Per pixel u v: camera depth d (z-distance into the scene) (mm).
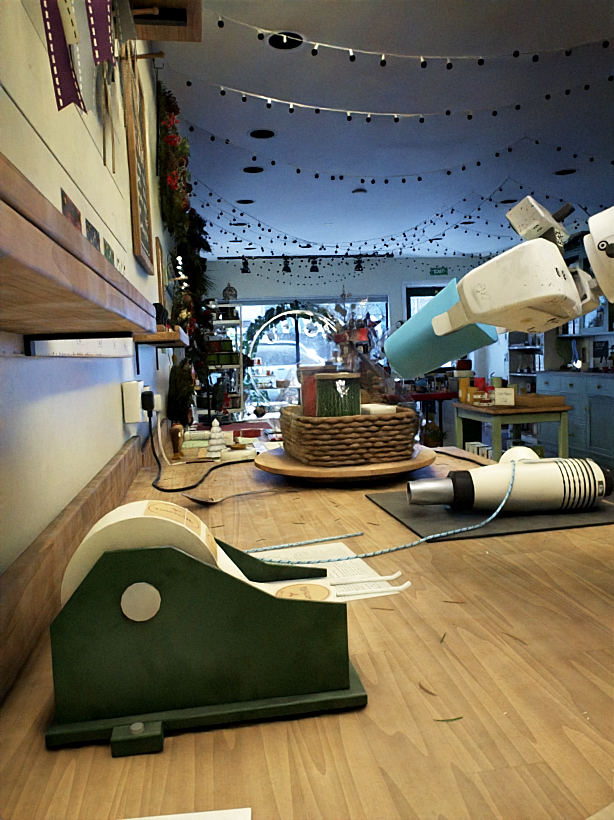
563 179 5052
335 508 959
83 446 874
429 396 5684
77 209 805
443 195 5423
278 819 321
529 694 426
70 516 685
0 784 356
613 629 518
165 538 405
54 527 638
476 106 3454
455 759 362
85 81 602
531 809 321
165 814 327
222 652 404
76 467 822
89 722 392
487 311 505
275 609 408
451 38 2686
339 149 4091
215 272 8586
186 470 1338
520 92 3287
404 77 3051
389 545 766
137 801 338
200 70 2892
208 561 410
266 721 407
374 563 703
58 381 747
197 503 996
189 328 3264
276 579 477
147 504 436
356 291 8918
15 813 332
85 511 759
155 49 2681
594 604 569
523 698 422
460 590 615
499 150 3876
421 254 8718
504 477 852
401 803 328
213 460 1746
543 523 820
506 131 3874
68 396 797
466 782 342
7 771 367
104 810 332
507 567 673
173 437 1790
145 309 532
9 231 161
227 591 402
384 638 518
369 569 682
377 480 1132
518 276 493
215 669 404
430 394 5689
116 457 1091
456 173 4758
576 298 562
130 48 1694
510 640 506
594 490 851
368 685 446
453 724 396
